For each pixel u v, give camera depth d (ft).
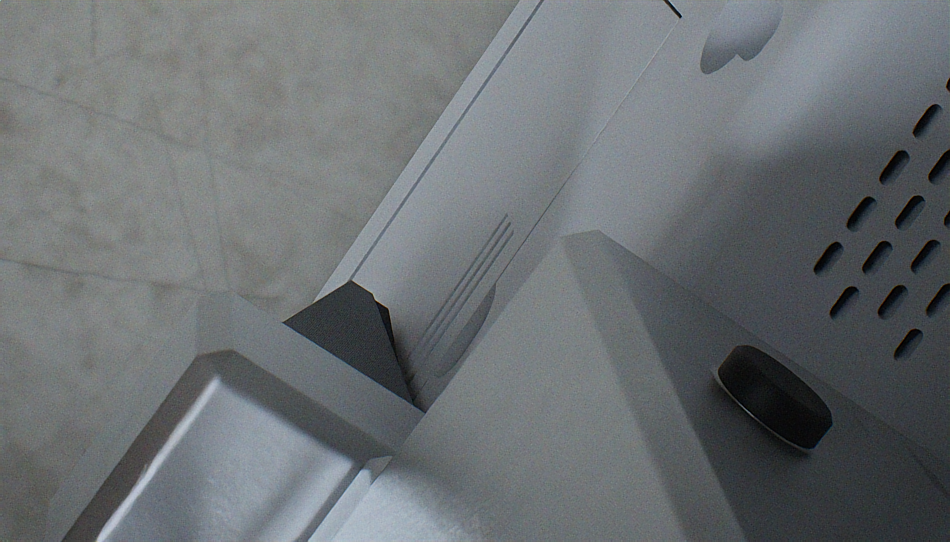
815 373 0.420
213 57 0.666
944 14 0.407
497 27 0.671
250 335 0.426
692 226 0.414
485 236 0.533
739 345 0.378
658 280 0.381
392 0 0.667
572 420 0.333
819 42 0.409
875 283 0.417
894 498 0.353
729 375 0.344
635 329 0.343
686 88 0.457
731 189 0.412
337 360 0.446
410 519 0.368
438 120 0.664
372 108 0.673
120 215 0.674
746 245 0.413
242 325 0.428
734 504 0.289
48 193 0.670
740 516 0.286
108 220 0.674
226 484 0.414
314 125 0.673
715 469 0.298
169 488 0.413
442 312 0.528
